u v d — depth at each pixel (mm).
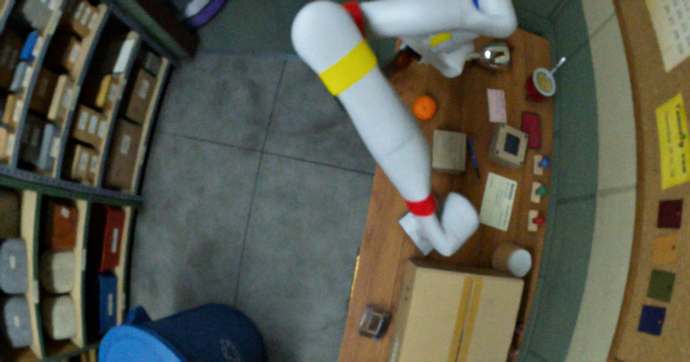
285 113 1913
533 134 920
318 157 1861
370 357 886
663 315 275
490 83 963
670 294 272
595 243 602
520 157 861
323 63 422
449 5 432
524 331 850
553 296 750
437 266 777
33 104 957
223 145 1921
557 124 904
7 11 480
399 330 775
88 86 1434
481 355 649
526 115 930
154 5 1448
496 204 913
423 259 913
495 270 879
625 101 517
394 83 988
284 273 1792
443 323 670
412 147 494
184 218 1884
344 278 1762
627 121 511
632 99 486
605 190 595
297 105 1913
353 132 1863
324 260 1784
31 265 914
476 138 945
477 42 985
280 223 1830
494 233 903
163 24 1591
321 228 1808
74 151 1276
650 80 396
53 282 1129
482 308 666
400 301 871
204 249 1848
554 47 932
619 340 387
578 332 571
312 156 1865
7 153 727
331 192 1829
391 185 948
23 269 875
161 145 1966
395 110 470
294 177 1858
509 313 657
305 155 1869
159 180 1934
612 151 575
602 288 527
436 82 978
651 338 289
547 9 883
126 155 1732
